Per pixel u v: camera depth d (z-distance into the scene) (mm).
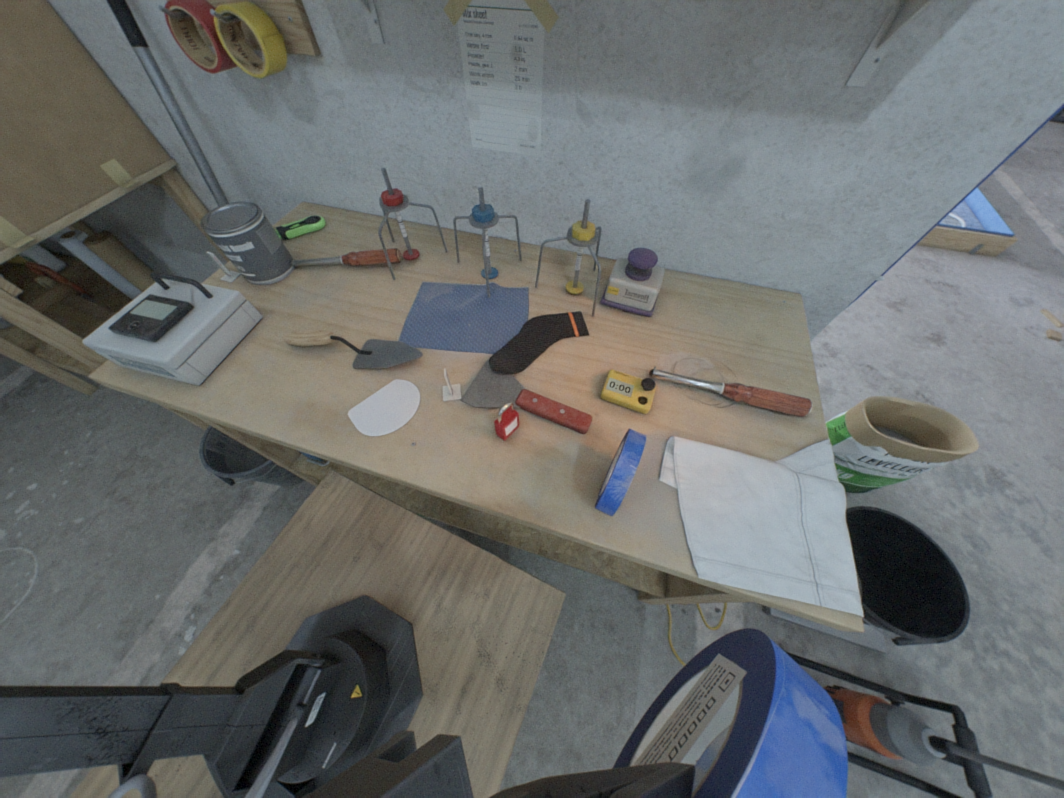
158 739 269
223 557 1193
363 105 712
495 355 646
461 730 440
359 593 524
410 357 624
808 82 498
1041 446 1399
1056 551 1187
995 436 1424
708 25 483
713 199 657
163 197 1143
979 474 1337
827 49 468
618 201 712
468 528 986
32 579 1159
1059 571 1154
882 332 1741
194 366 606
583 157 666
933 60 449
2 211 740
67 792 892
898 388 1556
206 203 1103
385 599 519
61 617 1100
